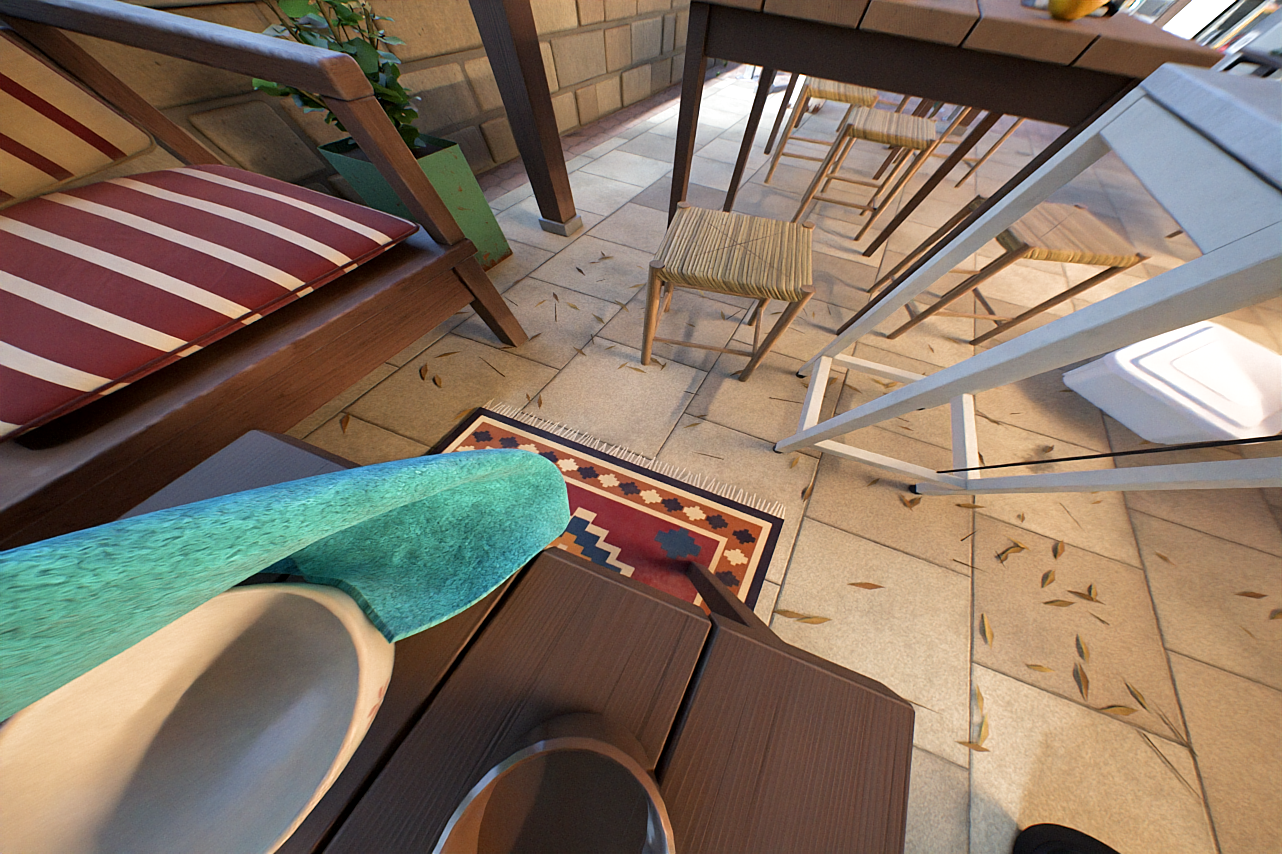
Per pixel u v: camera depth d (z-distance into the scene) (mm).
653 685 162
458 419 702
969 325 1009
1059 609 588
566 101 1457
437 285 538
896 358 905
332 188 932
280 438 219
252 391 396
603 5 1366
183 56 346
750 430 743
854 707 163
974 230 390
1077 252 624
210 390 350
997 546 642
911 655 534
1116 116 274
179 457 369
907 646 540
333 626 158
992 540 648
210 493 194
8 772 101
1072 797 457
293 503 106
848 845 139
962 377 293
